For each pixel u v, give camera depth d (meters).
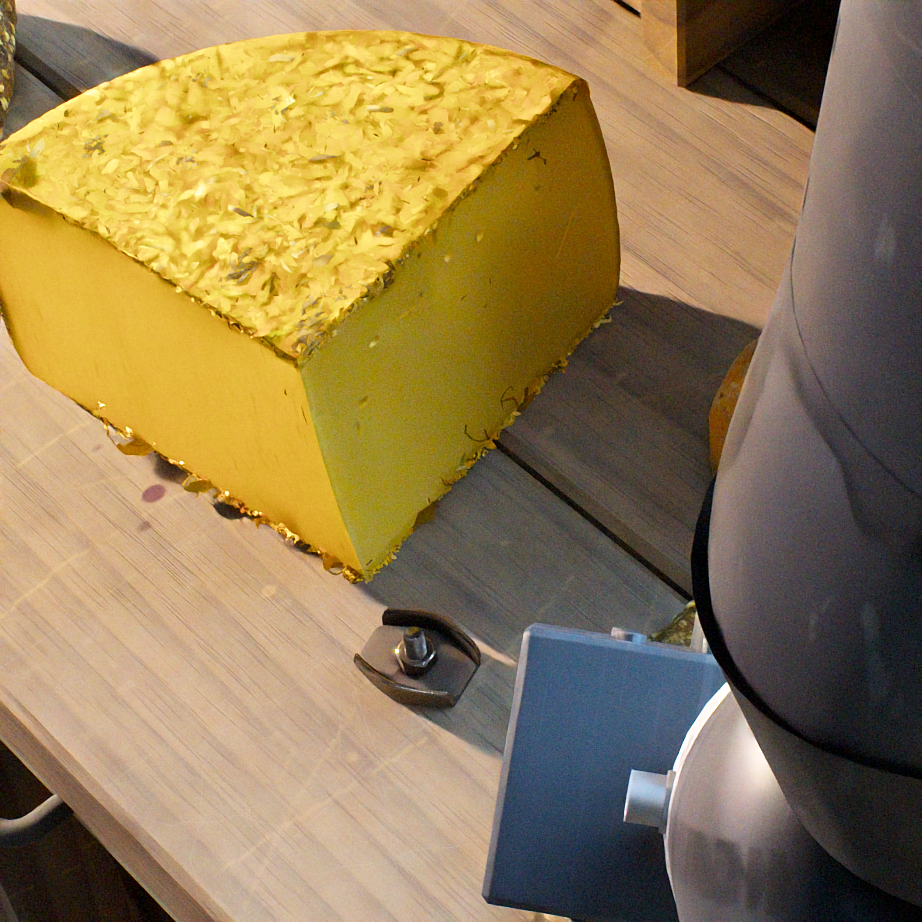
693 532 0.710
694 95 0.817
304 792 0.669
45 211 0.672
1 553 0.726
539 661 0.480
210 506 0.730
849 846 0.329
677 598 0.697
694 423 0.734
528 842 0.478
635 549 0.711
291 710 0.685
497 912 0.642
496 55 0.684
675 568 0.704
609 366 0.750
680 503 0.717
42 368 0.756
